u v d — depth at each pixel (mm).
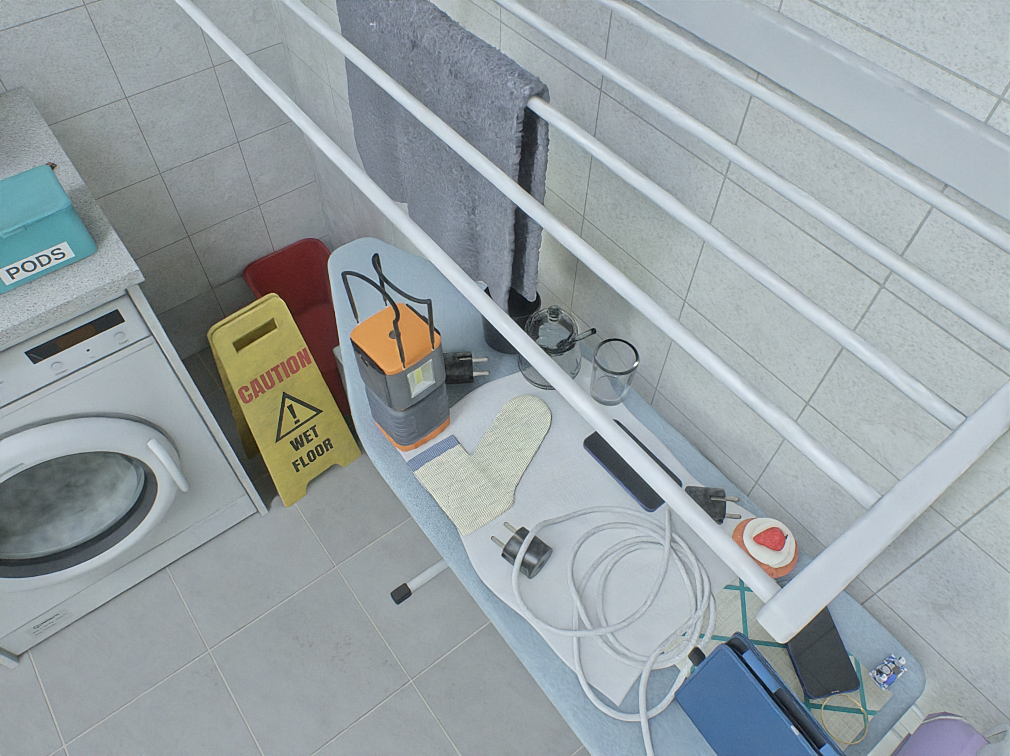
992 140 522
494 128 553
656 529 896
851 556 306
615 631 822
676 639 814
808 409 846
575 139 489
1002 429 345
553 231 434
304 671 1608
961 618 809
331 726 1542
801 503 945
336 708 1564
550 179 1045
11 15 1300
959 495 727
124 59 1472
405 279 1141
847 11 577
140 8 1427
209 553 1767
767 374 874
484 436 968
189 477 1560
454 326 1085
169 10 1463
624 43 793
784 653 806
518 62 968
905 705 779
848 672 786
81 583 1570
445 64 557
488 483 922
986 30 503
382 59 643
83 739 1518
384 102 683
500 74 517
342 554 1771
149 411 1358
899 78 566
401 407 870
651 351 1055
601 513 908
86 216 1160
